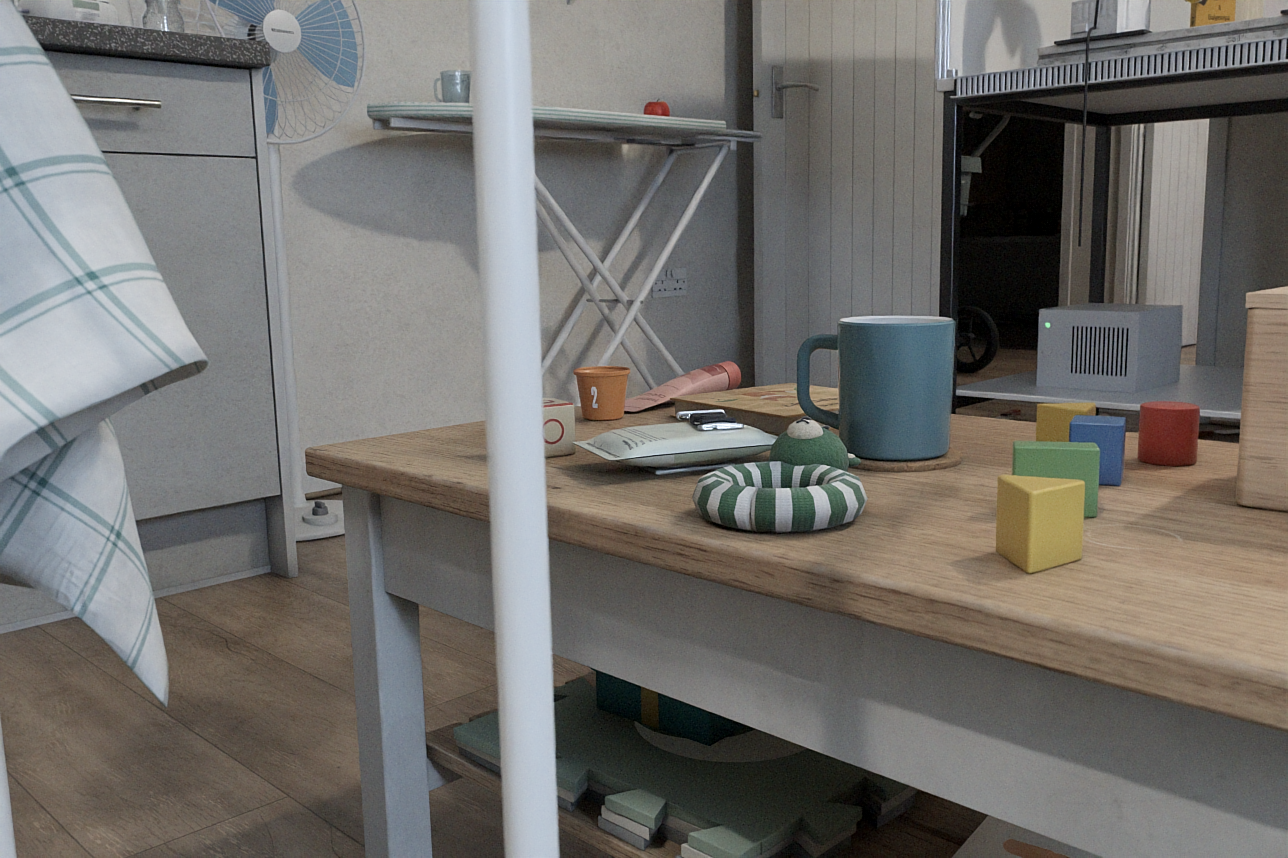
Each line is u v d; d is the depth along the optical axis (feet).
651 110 9.888
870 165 12.157
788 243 11.586
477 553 2.700
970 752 1.808
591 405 3.367
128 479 5.979
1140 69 7.150
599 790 2.832
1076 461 2.110
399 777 3.117
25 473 1.551
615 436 2.616
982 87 7.874
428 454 2.897
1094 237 10.266
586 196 10.492
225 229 6.207
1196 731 1.550
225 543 6.611
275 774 4.199
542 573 1.037
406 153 9.126
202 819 3.879
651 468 2.613
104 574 1.597
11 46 1.413
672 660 2.269
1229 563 1.817
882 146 12.231
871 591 1.783
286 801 3.993
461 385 9.726
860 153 12.047
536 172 10.060
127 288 1.399
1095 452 2.099
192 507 6.234
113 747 4.455
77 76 5.611
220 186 6.164
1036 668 1.708
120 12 6.909
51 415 1.311
